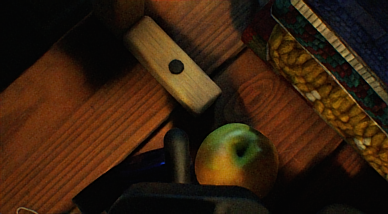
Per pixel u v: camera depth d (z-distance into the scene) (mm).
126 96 440
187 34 456
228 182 371
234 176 371
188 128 442
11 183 416
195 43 455
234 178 371
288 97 457
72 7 819
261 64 459
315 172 452
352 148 456
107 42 446
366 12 241
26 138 424
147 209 127
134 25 422
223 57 456
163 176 260
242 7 466
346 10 254
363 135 355
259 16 431
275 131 450
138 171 259
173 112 453
